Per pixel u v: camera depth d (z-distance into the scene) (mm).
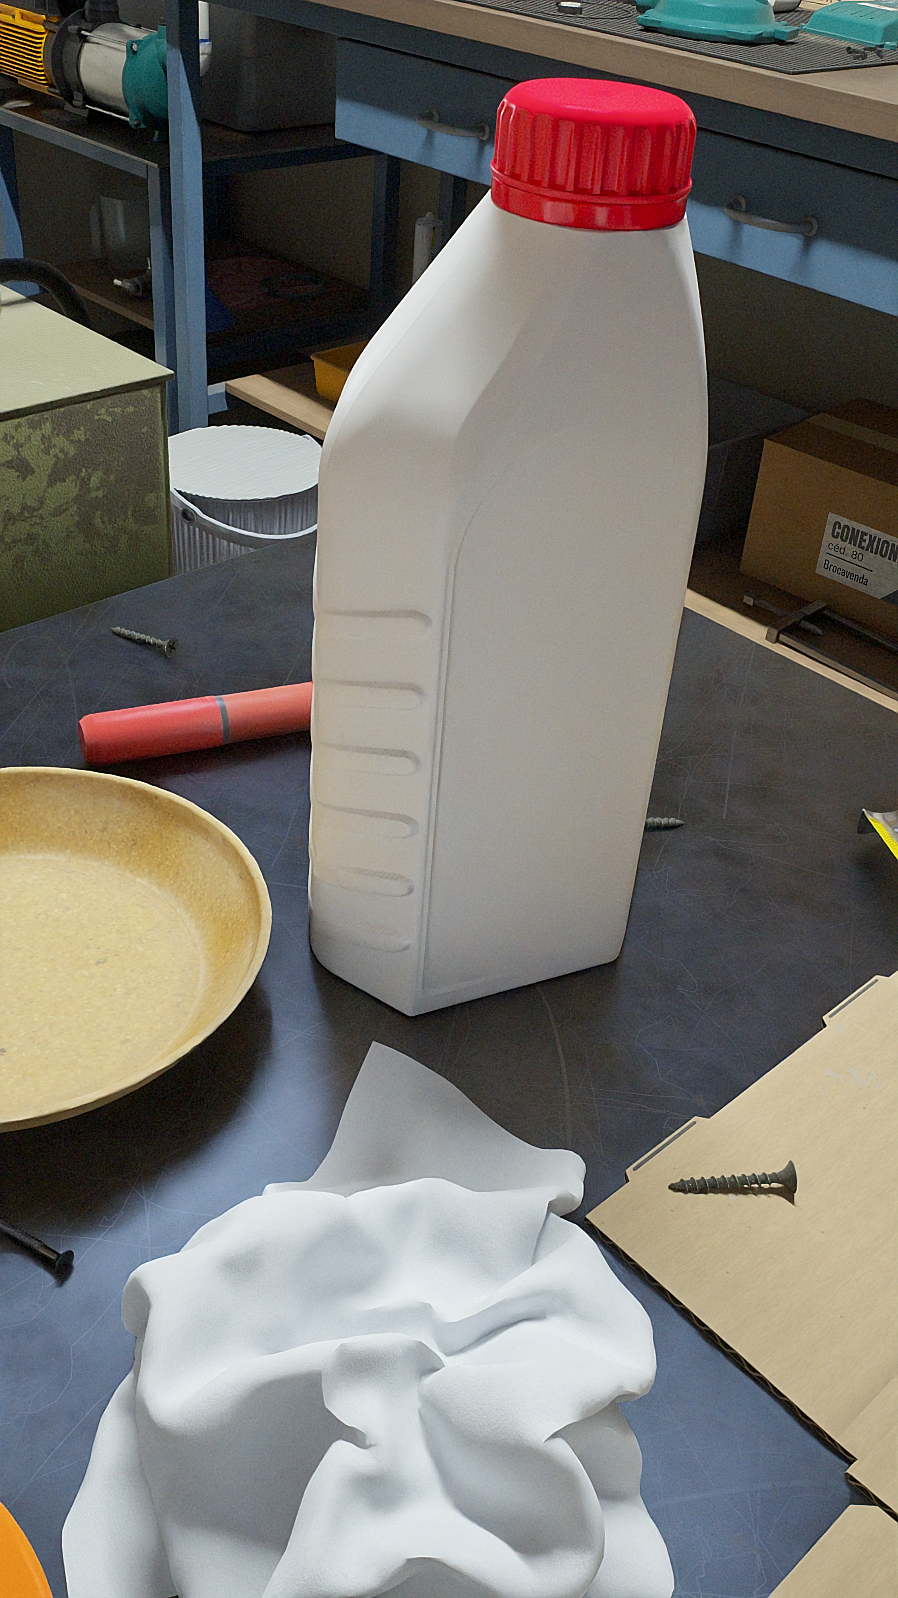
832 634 1971
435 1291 313
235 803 493
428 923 398
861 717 567
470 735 367
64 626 581
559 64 1733
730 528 2204
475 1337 303
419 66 1896
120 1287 337
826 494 1960
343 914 411
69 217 3163
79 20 2623
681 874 479
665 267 325
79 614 590
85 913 436
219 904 432
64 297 779
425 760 365
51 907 437
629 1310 299
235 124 2703
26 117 2701
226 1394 273
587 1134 385
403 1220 320
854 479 1923
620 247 319
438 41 1855
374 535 342
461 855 389
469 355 324
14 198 2944
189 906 438
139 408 692
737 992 434
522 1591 255
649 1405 322
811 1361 330
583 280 318
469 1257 316
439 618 342
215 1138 375
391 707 361
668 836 495
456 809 379
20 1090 378
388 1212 316
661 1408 322
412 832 377
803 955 450
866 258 1541
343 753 380
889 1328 339
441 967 410
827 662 1892
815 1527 301
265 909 410
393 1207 318
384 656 357
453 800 377
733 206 1607
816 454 1956
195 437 2221
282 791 501
